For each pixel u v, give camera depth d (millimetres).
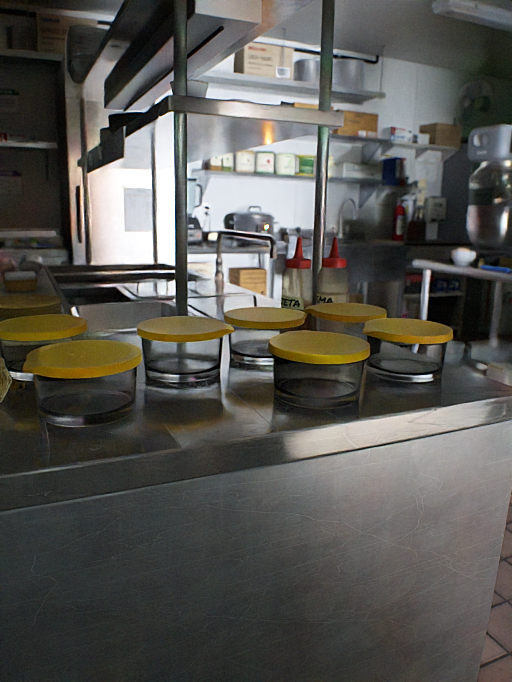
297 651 704
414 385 789
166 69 1522
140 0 1143
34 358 622
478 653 874
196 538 601
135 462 551
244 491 612
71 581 552
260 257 4662
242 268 4449
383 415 671
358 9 3564
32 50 3625
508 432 771
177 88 950
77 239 3339
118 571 571
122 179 3364
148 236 3510
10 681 550
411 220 5198
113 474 544
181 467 573
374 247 4316
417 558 755
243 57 3988
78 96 2173
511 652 1420
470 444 744
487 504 790
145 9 1198
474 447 749
